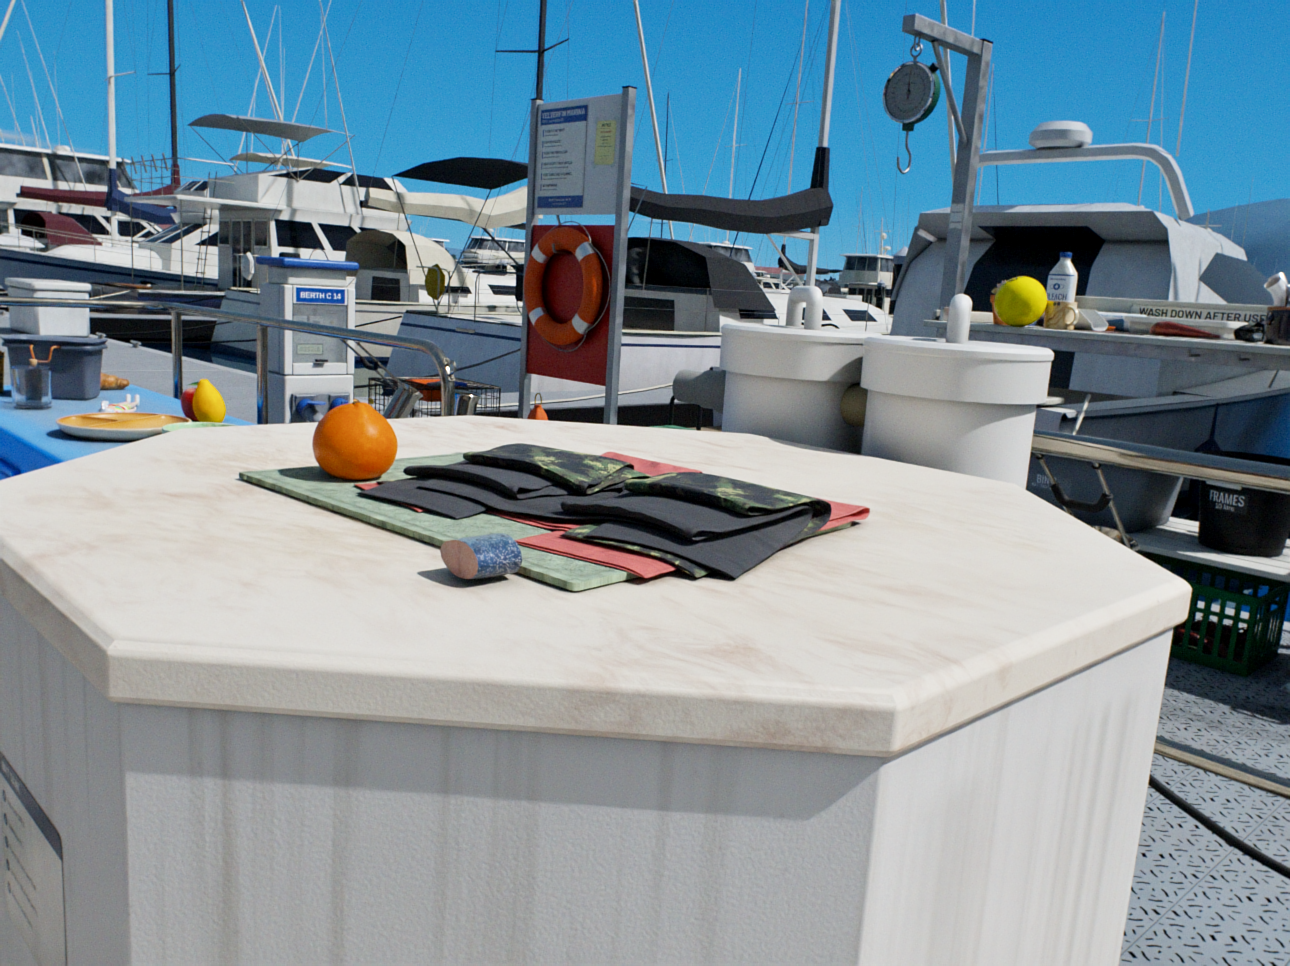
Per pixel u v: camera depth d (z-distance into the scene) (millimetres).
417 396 2360
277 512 642
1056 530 736
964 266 3856
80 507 624
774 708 409
